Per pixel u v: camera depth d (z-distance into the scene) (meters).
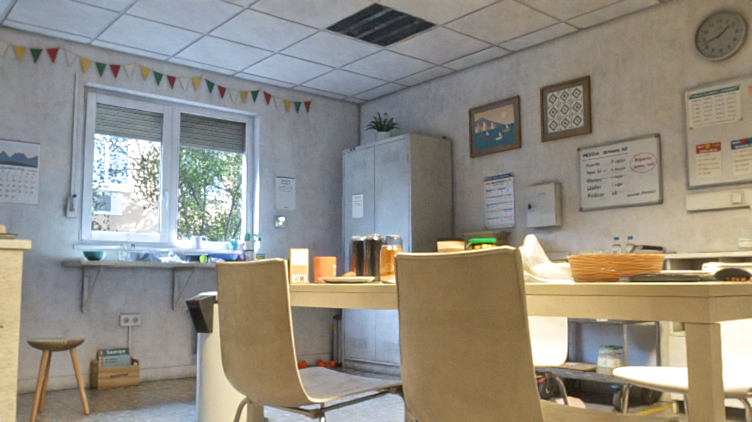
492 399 1.240
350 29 4.685
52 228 4.667
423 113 5.901
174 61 5.320
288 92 6.070
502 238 4.907
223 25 4.581
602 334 4.428
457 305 1.299
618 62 4.457
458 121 5.566
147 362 5.032
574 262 1.506
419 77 5.768
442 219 5.449
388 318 5.352
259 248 5.619
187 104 5.519
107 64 5.010
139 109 5.236
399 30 4.707
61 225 4.708
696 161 4.002
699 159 3.989
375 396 1.986
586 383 4.482
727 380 2.236
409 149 5.281
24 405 4.010
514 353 1.212
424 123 5.884
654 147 4.216
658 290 1.191
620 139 4.413
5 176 4.492
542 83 4.928
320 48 5.044
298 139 6.102
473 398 1.270
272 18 4.464
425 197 5.340
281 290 1.739
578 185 4.623
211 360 3.392
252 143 5.896
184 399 4.224
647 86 4.287
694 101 4.033
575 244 4.630
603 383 4.385
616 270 1.429
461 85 5.564
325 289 1.974
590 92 4.609
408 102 6.064
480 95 5.394
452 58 5.279
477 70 5.436
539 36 4.811
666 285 1.180
